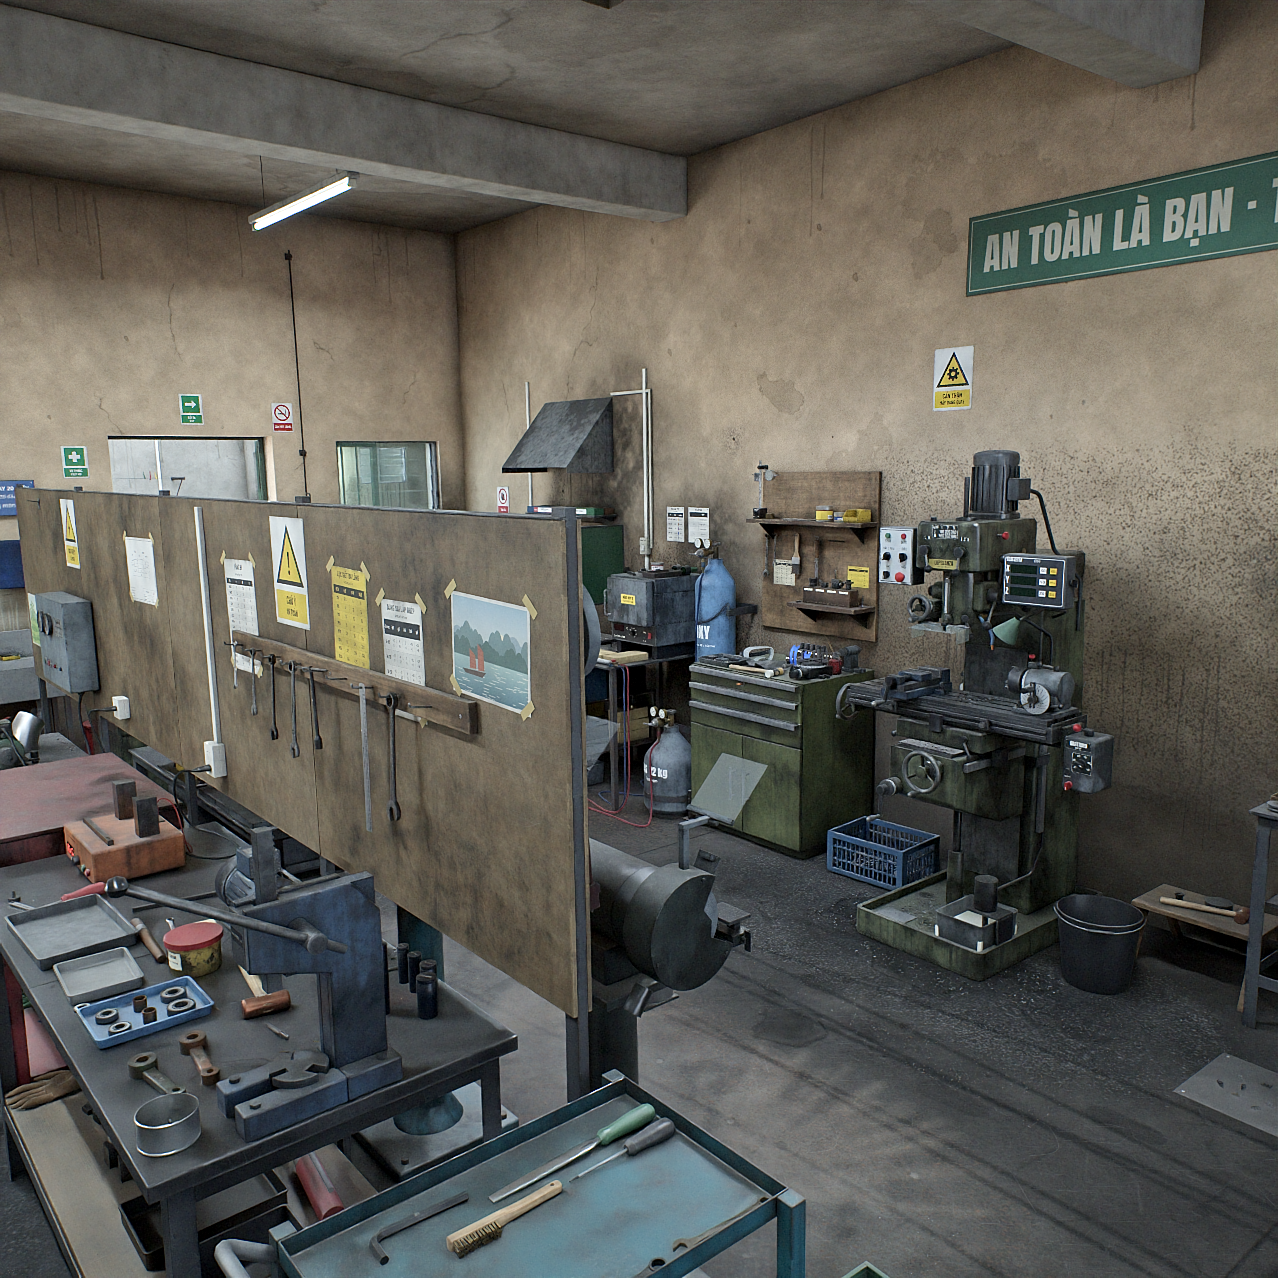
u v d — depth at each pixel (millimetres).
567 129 5442
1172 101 4034
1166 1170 2959
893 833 5429
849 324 5262
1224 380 4003
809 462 5558
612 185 5682
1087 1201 2838
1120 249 4228
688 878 2112
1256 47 3811
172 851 2856
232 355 7026
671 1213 1588
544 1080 3404
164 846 2841
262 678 2845
